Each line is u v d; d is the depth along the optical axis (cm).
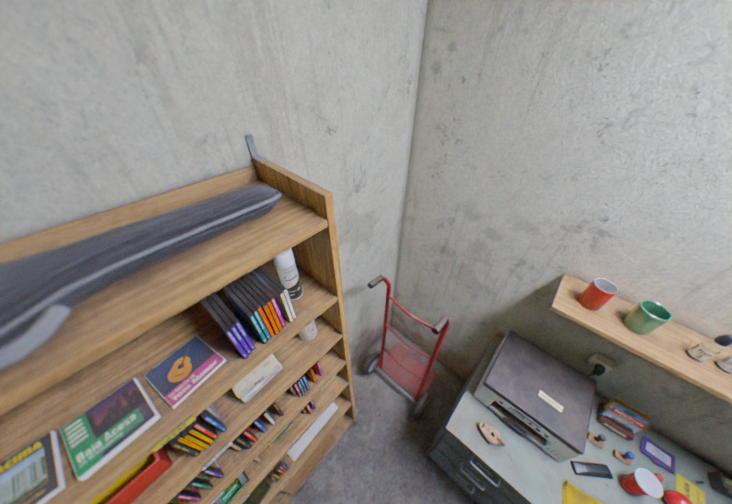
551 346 125.5
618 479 98.0
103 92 42.1
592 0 64.1
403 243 159.7
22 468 43.6
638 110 68.3
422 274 162.8
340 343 96.7
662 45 60.7
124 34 41.0
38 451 45.4
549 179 90.0
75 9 36.6
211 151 58.1
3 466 43.7
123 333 34.5
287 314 65.0
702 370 74.2
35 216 42.6
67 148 41.9
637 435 109.1
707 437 99.0
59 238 45.1
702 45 57.2
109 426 48.2
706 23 55.6
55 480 42.7
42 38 35.7
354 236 119.1
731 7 52.8
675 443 107.4
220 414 70.3
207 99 53.1
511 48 78.9
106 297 38.4
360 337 186.3
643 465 101.5
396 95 96.8
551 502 92.5
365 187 108.3
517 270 116.6
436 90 99.9
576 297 93.2
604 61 67.8
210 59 50.6
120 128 45.5
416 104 108.2
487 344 155.9
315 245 66.6
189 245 45.8
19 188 40.1
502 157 96.5
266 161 63.2
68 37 37.2
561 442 94.0
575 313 87.8
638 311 80.3
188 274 42.4
